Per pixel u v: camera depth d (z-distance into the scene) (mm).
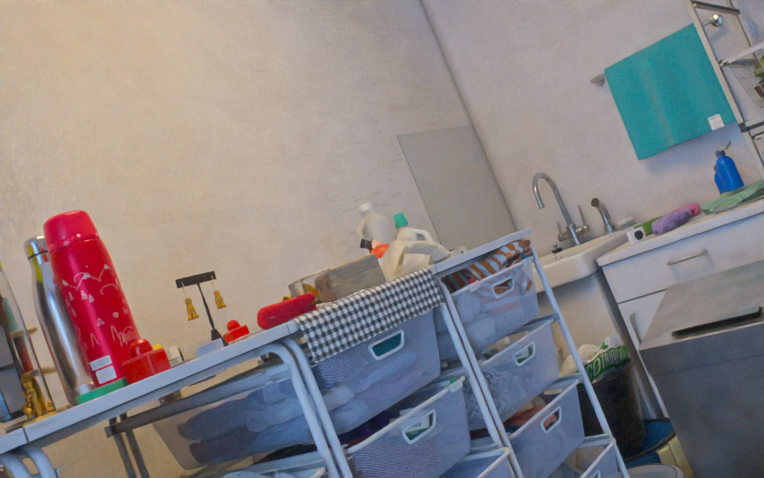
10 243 1658
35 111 1809
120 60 2042
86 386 1252
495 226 3142
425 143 2973
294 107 2490
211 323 1385
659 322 2035
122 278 1826
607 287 2514
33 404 940
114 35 2056
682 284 2142
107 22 2054
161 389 1070
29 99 1809
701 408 1894
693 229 2267
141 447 1717
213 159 2162
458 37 3268
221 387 1274
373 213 2286
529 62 3089
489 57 3195
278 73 2490
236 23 2425
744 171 2671
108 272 1181
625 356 2301
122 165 1934
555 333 2590
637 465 2154
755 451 1823
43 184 1761
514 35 3107
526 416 1776
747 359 1787
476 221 3049
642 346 1980
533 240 3228
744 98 2628
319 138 2528
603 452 1715
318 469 1149
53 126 1830
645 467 2070
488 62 3202
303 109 2519
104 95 1967
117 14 2088
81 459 1612
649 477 2060
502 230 3171
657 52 2695
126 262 1849
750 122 2078
